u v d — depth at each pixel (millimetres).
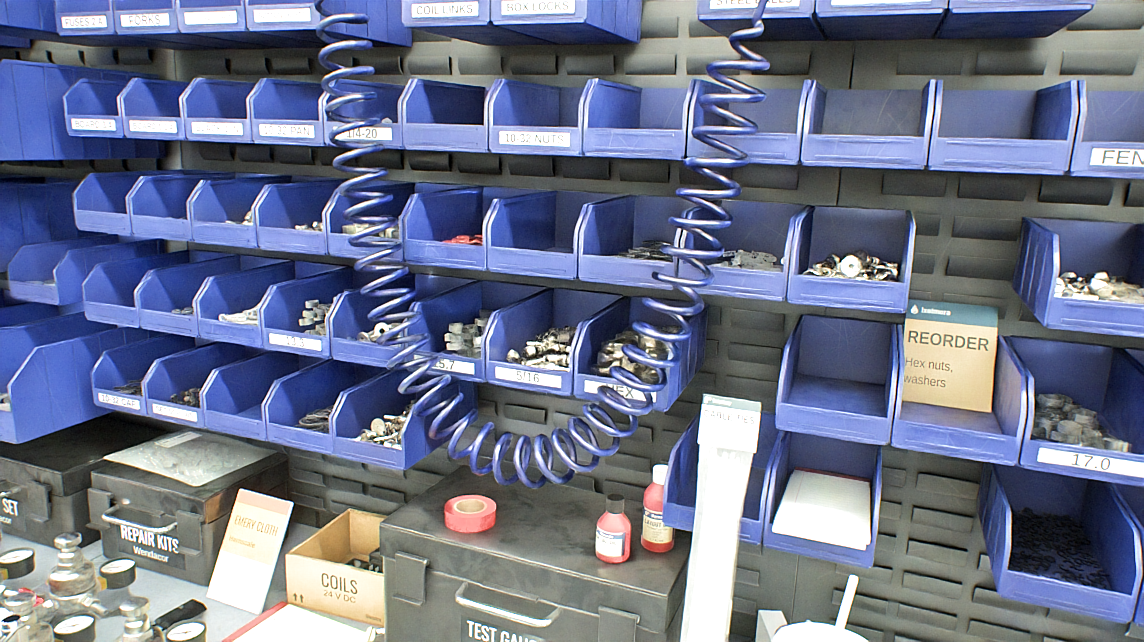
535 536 912
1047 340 817
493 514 932
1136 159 609
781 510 781
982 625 899
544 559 861
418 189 1063
